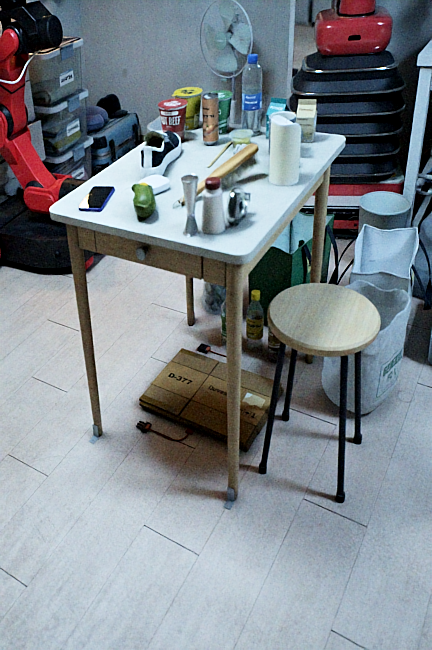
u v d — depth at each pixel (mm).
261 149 1862
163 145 1768
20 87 2845
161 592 1577
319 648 1419
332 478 1803
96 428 2032
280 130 1568
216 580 1586
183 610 1531
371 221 2555
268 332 2221
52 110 3367
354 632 1439
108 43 4150
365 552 1600
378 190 2858
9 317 2714
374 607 1481
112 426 2086
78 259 1745
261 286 2383
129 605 1559
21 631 1537
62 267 2926
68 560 1685
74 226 1699
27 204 2989
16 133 3024
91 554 1692
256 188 1638
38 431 2109
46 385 2304
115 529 1749
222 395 2098
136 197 1547
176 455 1947
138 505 1807
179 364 2261
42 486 1909
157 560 1653
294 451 1903
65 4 4047
